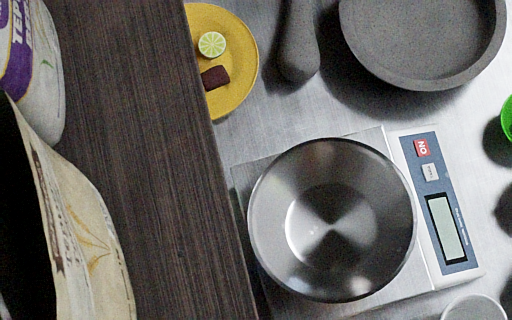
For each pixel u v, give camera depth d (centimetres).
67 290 58.5
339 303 131.0
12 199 74.0
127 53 81.0
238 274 76.8
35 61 69.7
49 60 74.9
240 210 146.7
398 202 135.7
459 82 144.3
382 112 150.0
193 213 77.9
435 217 141.2
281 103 150.4
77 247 65.0
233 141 149.1
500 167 148.0
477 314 142.1
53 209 59.7
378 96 150.5
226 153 148.7
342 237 138.1
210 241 77.4
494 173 147.8
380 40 149.5
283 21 153.3
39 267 73.4
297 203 139.2
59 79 77.7
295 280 133.4
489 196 147.0
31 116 71.6
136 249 77.3
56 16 81.7
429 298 143.7
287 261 135.5
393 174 135.4
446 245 140.4
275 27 153.1
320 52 152.2
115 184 78.5
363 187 138.8
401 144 143.2
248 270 144.7
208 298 76.4
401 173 134.9
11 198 73.4
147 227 77.7
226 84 150.2
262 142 149.0
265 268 132.1
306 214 138.8
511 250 145.2
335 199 139.3
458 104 150.2
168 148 79.1
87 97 80.1
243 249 145.4
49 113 74.4
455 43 149.4
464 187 147.3
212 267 77.0
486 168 148.0
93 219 71.2
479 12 150.1
